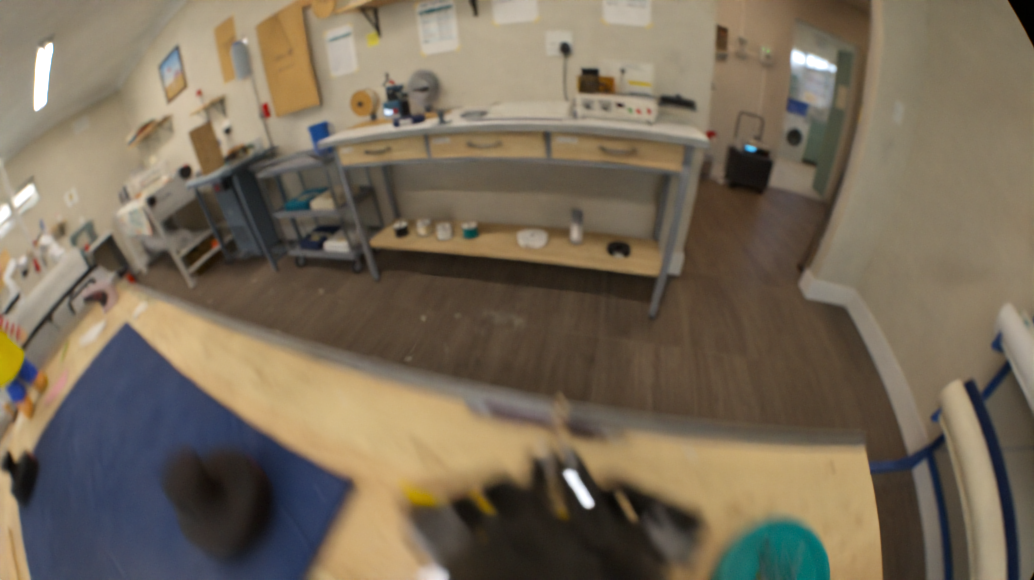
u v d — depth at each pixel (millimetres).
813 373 1173
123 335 396
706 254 1963
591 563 60
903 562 367
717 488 203
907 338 869
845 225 1203
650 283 1775
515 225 1848
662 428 250
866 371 1092
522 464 242
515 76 1380
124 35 953
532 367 1415
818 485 176
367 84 1567
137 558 132
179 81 1688
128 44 1140
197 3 1157
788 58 1948
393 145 1346
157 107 1936
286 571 167
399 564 186
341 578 174
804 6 1452
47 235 1240
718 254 1958
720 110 2670
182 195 1955
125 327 416
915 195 763
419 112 1617
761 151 2493
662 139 984
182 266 2087
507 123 1117
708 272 1817
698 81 1125
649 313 1556
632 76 1066
